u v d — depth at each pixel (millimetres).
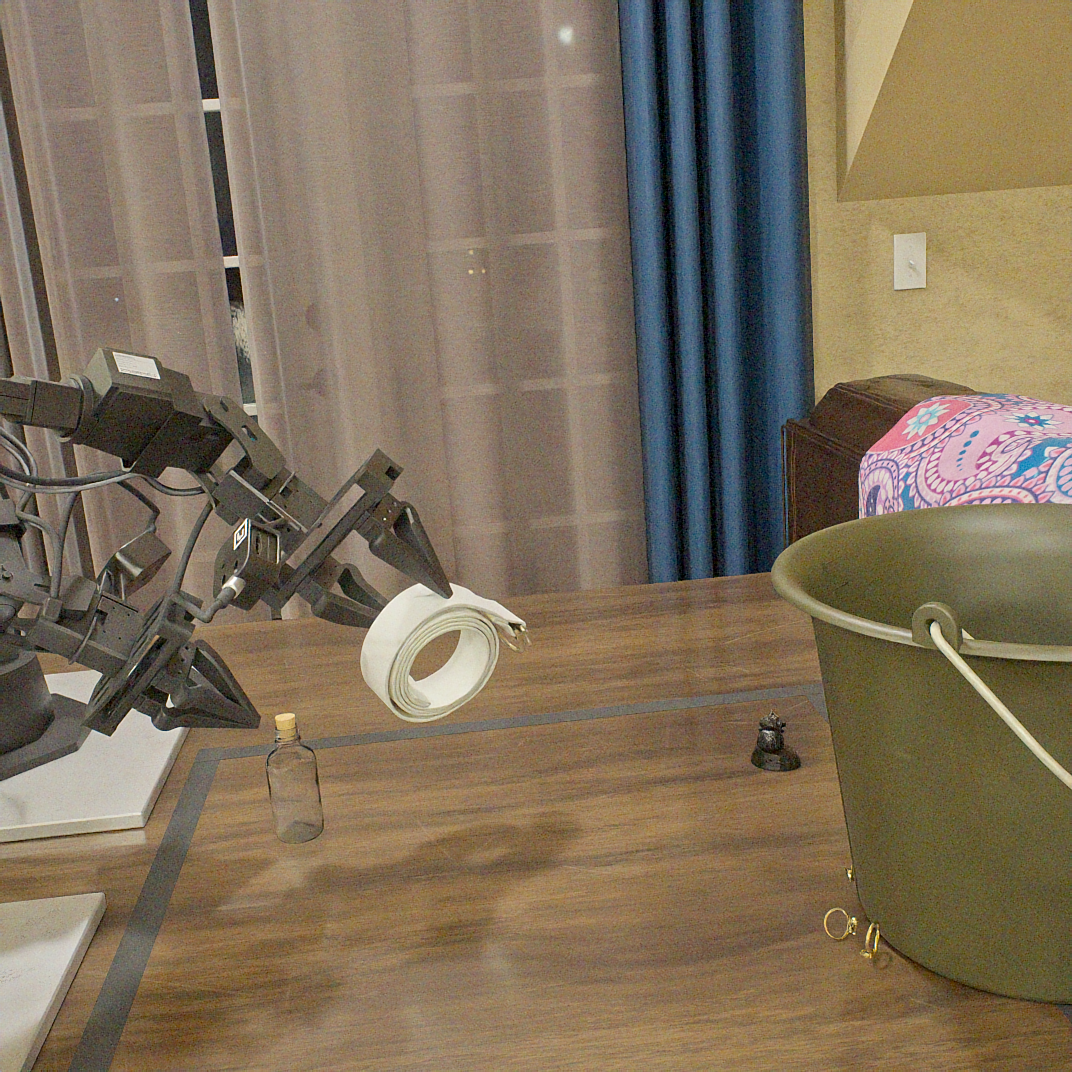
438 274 2440
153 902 911
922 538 899
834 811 969
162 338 2367
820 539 861
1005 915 707
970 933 724
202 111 2331
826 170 2569
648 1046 712
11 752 1151
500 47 2358
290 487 901
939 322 2672
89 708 958
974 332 2686
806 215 2465
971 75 2307
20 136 2233
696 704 1199
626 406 2501
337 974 805
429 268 2449
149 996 797
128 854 988
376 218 2360
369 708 1253
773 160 2389
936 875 726
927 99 2349
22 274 2327
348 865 944
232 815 1041
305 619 1563
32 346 2346
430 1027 744
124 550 961
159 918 889
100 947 858
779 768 1043
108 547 2418
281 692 1317
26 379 787
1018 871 693
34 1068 735
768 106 2372
